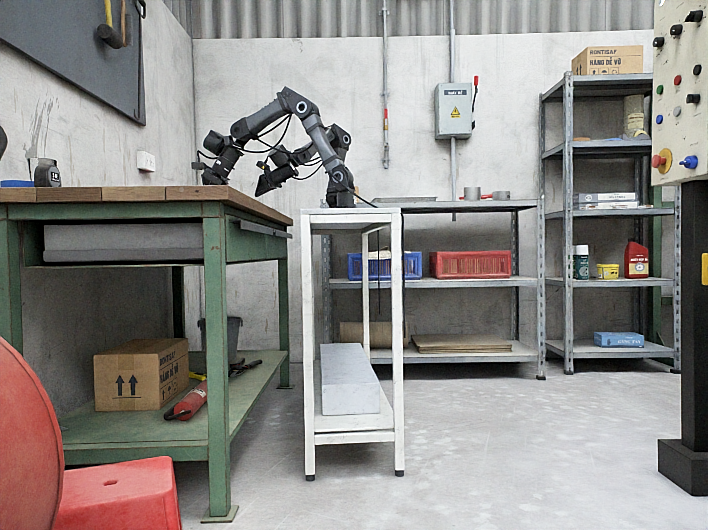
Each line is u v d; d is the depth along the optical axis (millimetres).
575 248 3064
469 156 3232
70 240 1407
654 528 1305
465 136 3157
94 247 1408
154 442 1399
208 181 1841
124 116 2234
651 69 3220
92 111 1964
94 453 1367
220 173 1833
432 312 3264
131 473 1164
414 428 2032
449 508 1407
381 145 3227
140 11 2378
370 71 3211
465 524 1325
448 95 3090
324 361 2083
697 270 1497
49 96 1694
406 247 3250
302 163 2253
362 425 1621
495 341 2921
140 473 1162
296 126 3221
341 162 1753
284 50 3205
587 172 3239
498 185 3239
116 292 2124
